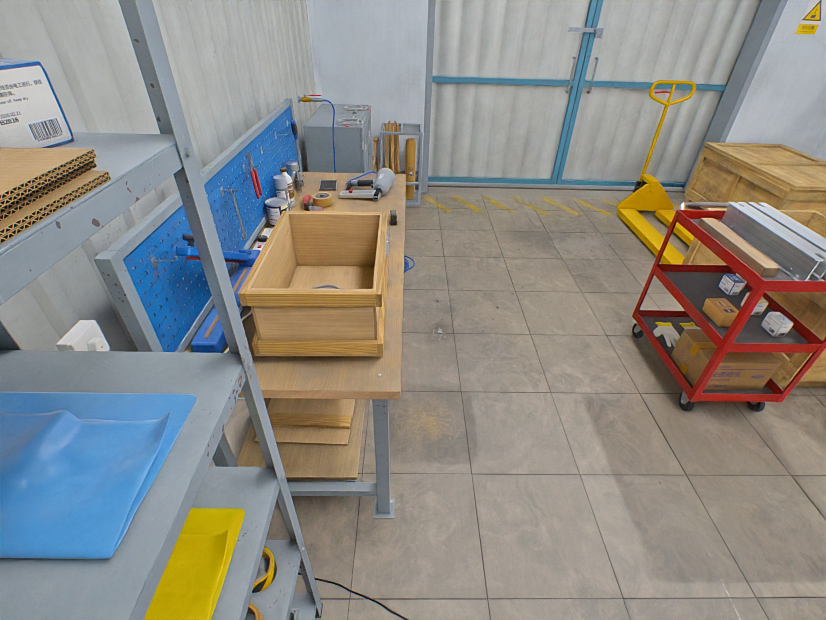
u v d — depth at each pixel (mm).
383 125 4122
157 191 1446
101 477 567
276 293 1178
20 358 742
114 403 668
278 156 2287
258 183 1859
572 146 4662
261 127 2000
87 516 524
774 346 1925
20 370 719
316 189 2529
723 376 2139
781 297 2410
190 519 881
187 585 783
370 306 1211
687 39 4075
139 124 1326
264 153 2063
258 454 1771
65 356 749
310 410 1953
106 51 1195
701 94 4356
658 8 3918
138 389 692
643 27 4005
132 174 437
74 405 663
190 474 574
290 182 2233
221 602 763
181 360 749
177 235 1291
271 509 918
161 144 504
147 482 563
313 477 1697
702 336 2240
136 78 1333
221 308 709
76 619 438
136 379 710
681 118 4495
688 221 2179
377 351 1318
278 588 1100
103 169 431
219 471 971
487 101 4383
